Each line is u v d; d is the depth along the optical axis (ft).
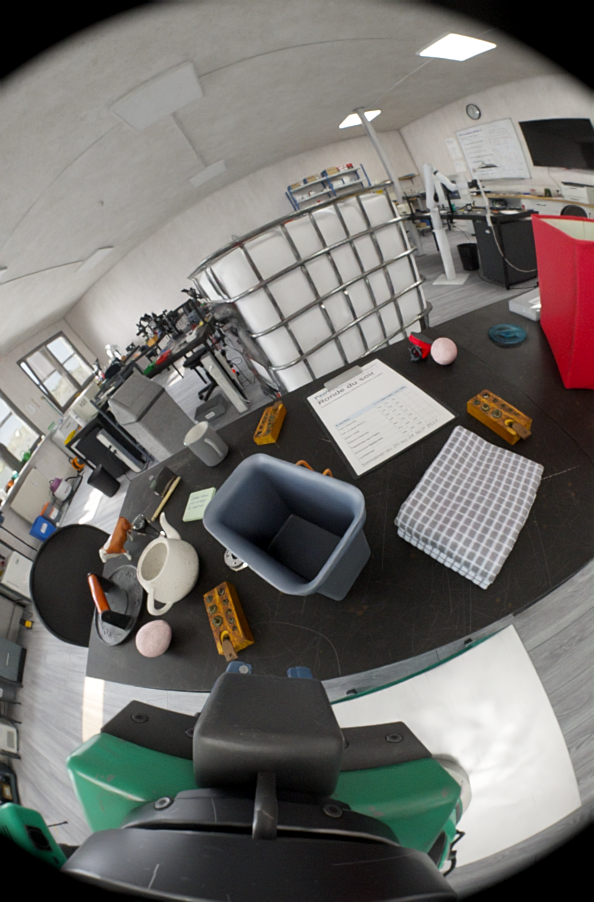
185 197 10.493
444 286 7.751
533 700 0.668
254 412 2.545
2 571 6.450
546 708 0.589
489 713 0.759
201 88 2.317
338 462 1.678
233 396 7.451
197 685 1.089
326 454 1.769
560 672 1.406
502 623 2.184
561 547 0.760
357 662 0.914
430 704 0.954
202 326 7.473
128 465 8.523
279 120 5.625
